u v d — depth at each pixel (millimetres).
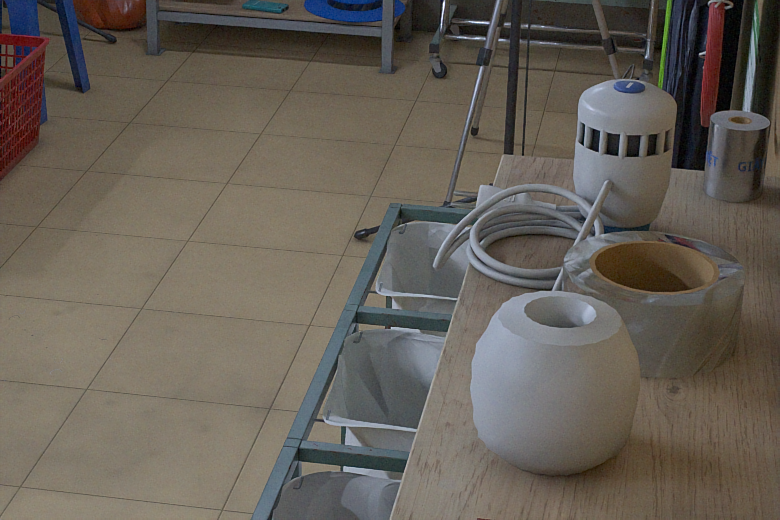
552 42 5708
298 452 2114
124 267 4318
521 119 5363
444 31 5763
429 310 2560
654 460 974
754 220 1288
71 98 5430
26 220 4565
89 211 4629
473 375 954
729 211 1302
